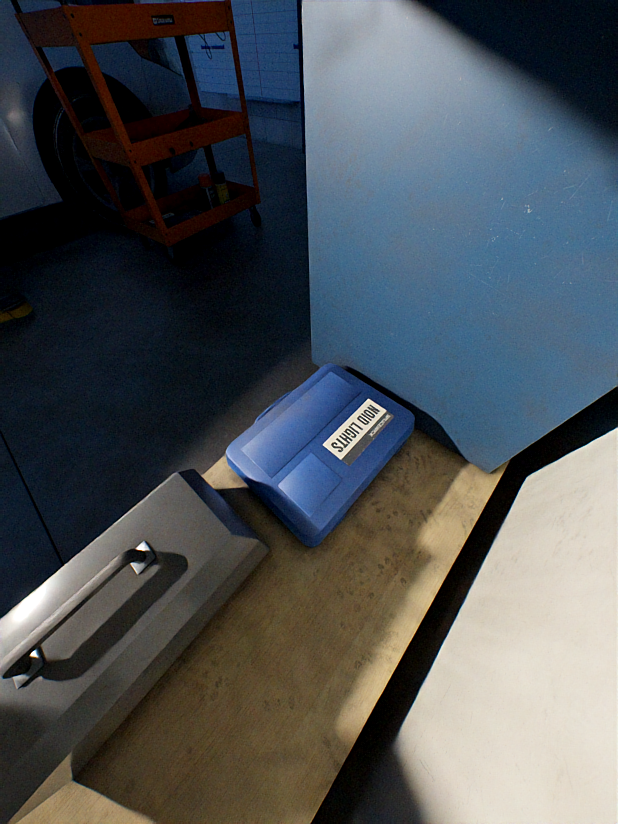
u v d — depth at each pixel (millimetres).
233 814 358
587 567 309
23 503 813
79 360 1155
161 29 1027
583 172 253
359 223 435
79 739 316
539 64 233
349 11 292
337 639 454
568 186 265
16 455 907
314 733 396
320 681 426
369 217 417
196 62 2951
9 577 704
